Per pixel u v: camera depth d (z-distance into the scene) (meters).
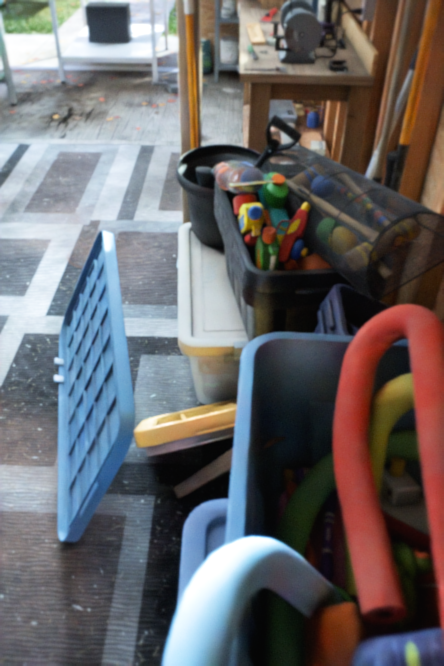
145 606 1.636
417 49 1.999
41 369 2.370
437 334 0.987
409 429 1.244
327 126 3.740
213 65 5.587
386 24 2.499
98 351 1.976
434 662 0.725
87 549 1.767
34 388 2.287
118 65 5.686
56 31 4.963
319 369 1.192
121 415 1.525
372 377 1.085
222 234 2.015
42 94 4.996
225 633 0.558
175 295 2.771
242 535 0.827
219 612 0.570
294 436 1.293
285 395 1.234
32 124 4.453
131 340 2.516
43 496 1.909
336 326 1.407
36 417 2.171
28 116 4.585
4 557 1.741
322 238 1.660
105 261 2.178
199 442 1.478
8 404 2.220
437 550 0.764
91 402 1.902
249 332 1.922
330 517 1.186
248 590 0.633
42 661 1.519
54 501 1.895
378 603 0.809
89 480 1.709
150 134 4.322
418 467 1.314
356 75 2.469
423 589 0.973
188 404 2.234
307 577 0.825
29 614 1.612
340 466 0.993
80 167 3.855
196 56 2.327
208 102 4.882
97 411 1.814
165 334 2.549
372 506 0.922
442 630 0.760
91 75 5.428
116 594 1.661
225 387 2.212
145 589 1.674
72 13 7.494
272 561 0.724
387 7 2.458
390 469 1.190
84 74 5.443
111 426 1.654
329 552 1.126
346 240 1.525
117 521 1.842
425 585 0.943
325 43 2.874
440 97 1.895
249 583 0.640
